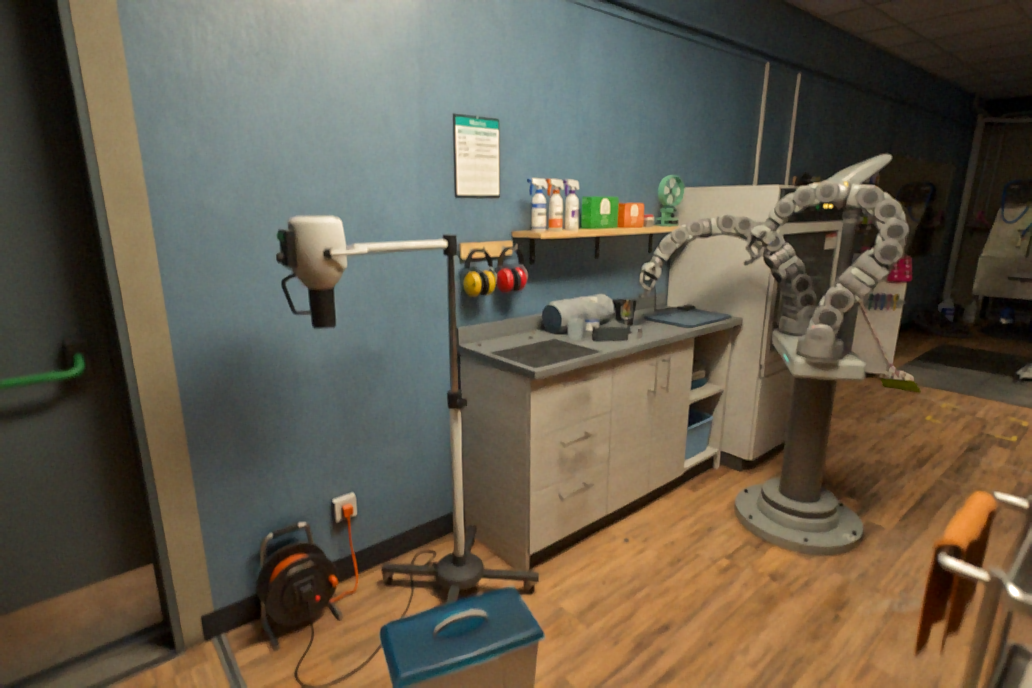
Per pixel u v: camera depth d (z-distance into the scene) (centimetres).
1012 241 681.2
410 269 212.5
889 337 455.5
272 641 186.5
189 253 164.0
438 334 226.5
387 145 197.2
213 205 165.7
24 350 156.5
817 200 206.5
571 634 191.4
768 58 346.8
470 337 235.1
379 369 212.1
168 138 155.4
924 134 560.9
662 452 266.3
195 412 173.3
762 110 351.5
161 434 168.3
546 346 227.9
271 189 175.2
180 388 169.3
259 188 172.9
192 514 178.4
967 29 405.1
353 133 188.6
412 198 207.4
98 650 182.8
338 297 196.1
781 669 177.0
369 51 186.8
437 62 203.5
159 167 155.4
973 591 113.5
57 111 151.4
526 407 203.8
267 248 177.8
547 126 242.7
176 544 177.0
